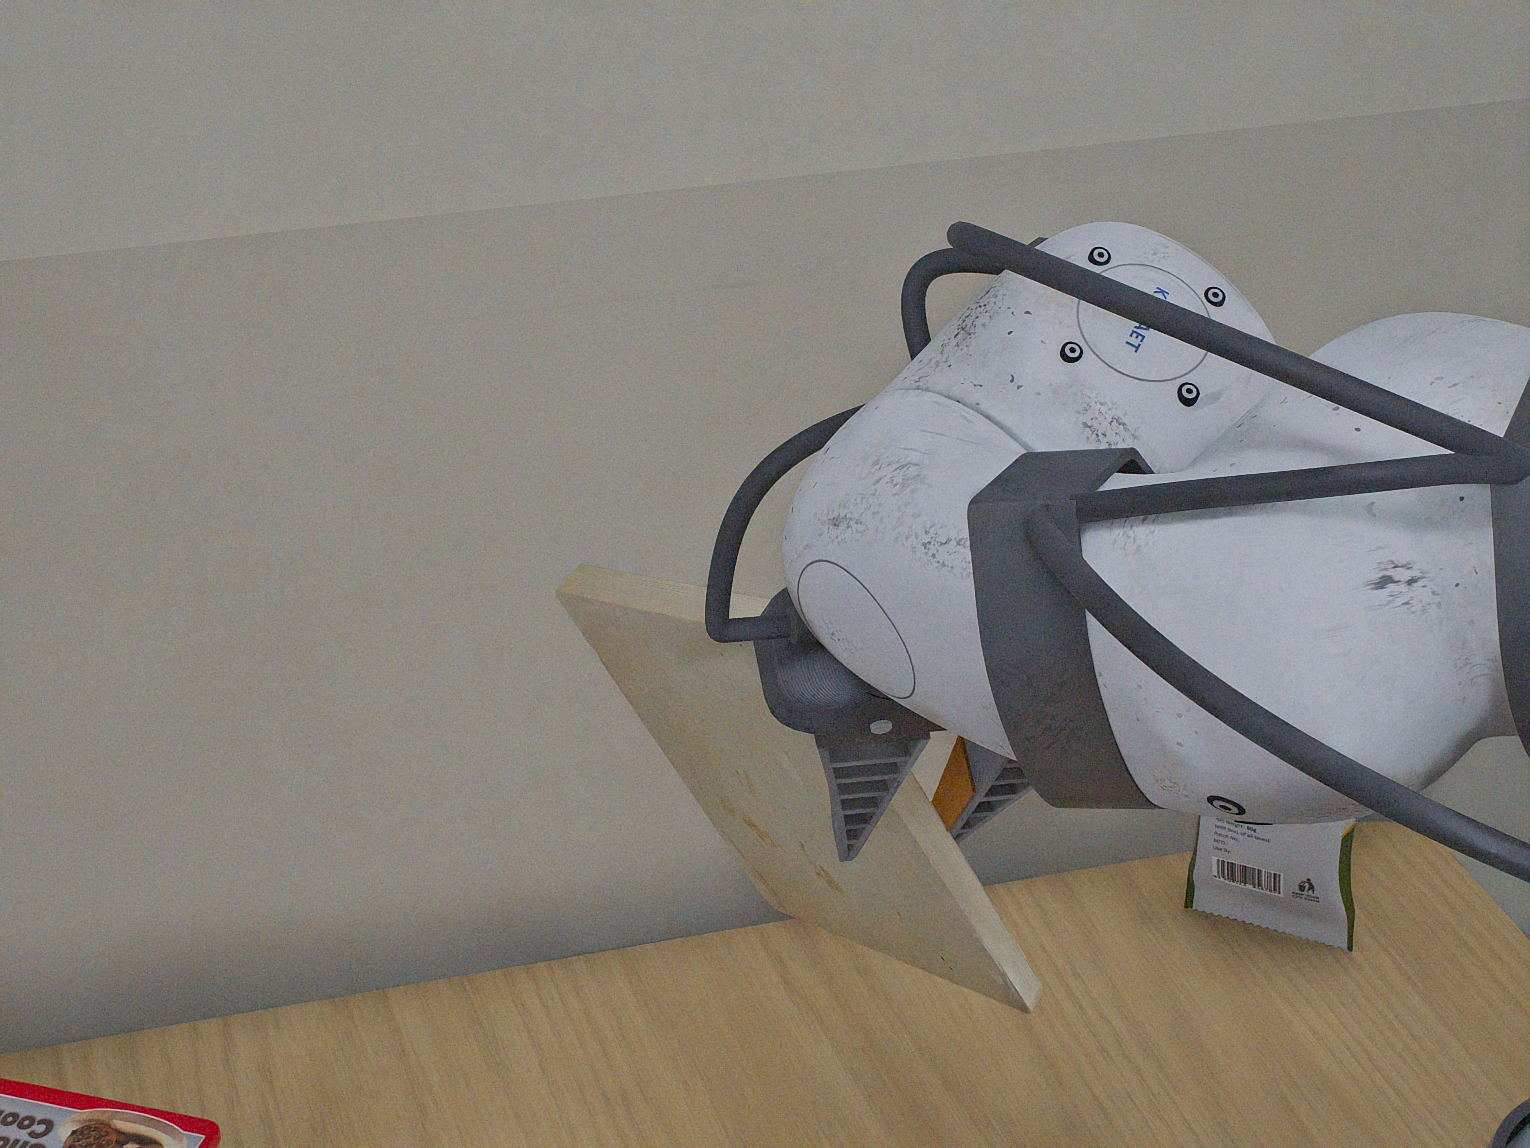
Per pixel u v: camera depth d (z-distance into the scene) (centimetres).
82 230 123.9
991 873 151.7
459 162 127.3
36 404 126.6
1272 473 65.6
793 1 128.5
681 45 127.9
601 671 140.1
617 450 135.3
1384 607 65.3
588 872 144.7
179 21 121.3
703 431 136.2
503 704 139.3
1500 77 140.1
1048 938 145.5
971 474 70.9
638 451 135.7
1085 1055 138.2
